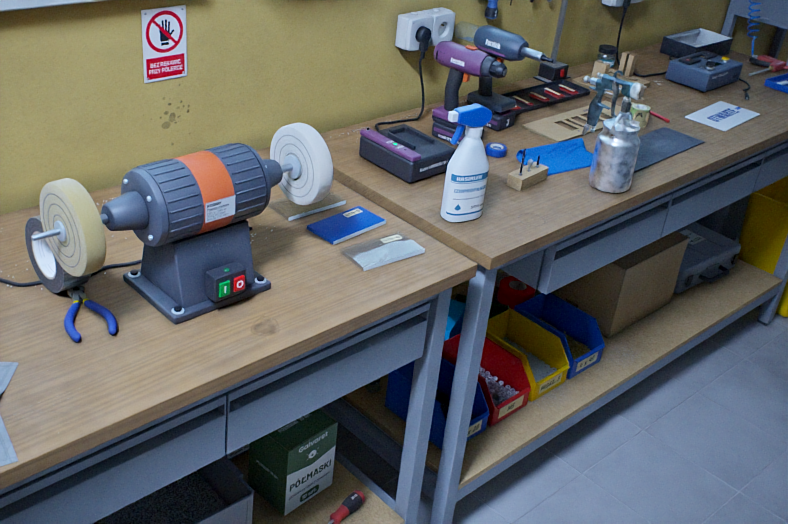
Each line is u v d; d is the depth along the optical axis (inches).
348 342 67.09
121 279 65.67
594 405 103.76
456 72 89.94
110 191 76.74
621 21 117.07
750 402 118.23
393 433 94.55
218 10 78.35
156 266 63.26
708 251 127.58
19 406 53.51
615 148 83.65
